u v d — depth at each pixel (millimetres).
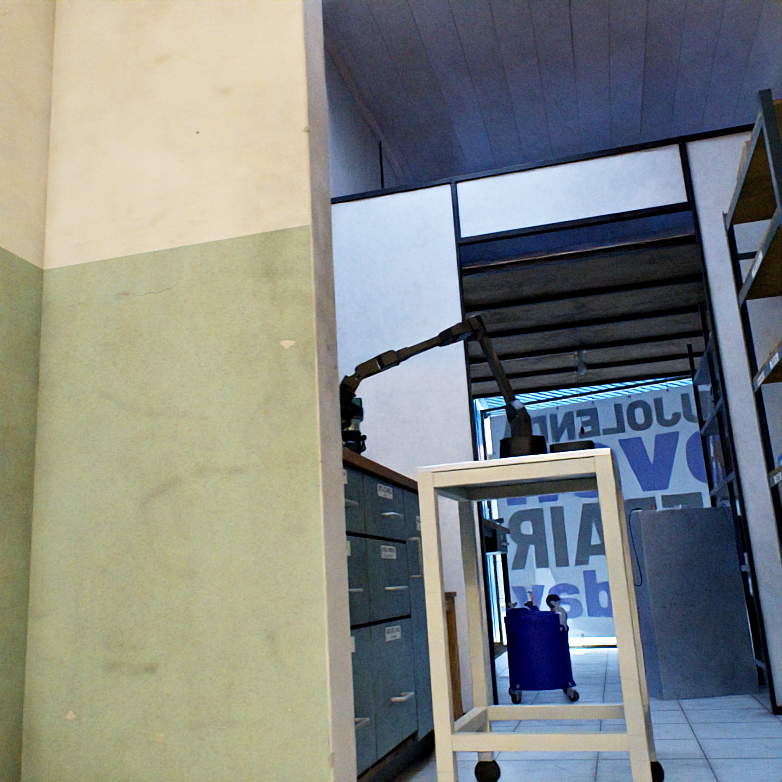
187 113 1917
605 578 6498
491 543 4648
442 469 2114
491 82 5046
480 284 4191
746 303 3494
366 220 4123
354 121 4999
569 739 1889
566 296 4392
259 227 1800
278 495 1652
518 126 5552
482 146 5779
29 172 1915
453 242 3977
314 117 1886
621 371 6160
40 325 1888
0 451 1714
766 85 5248
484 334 2348
